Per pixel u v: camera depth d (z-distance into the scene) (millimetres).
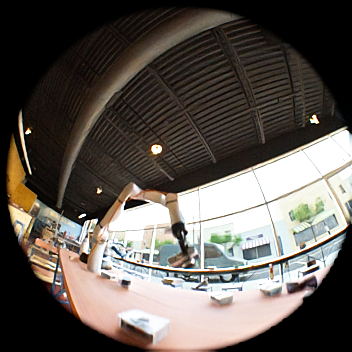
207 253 5474
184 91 2218
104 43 1052
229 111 2472
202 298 338
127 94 2187
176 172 4282
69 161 2563
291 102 1848
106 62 1442
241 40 1052
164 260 6551
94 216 8210
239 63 1289
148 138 3215
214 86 2037
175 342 72
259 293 258
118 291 303
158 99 2377
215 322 137
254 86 1867
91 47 1026
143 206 4951
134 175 4465
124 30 923
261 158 2778
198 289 1392
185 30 702
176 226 477
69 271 273
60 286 833
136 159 3902
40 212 5553
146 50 915
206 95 2244
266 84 1719
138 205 4948
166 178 4574
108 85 1253
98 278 377
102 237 632
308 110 1783
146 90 2155
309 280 131
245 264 4162
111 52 1291
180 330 113
